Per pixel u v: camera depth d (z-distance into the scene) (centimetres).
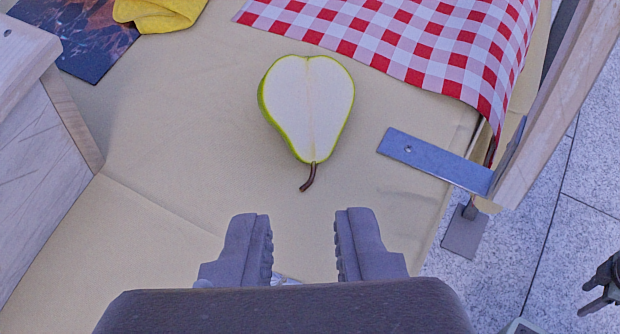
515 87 80.8
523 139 29.7
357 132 40.2
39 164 31.8
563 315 116.7
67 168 34.8
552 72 27.0
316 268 34.7
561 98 25.7
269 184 37.9
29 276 34.0
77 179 36.3
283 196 37.4
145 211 36.8
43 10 47.9
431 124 40.6
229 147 39.5
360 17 46.4
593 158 139.7
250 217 15.4
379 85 42.5
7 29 28.3
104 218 36.5
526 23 47.6
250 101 41.7
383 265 12.0
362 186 37.8
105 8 47.5
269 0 47.6
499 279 122.2
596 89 153.1
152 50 44.8
